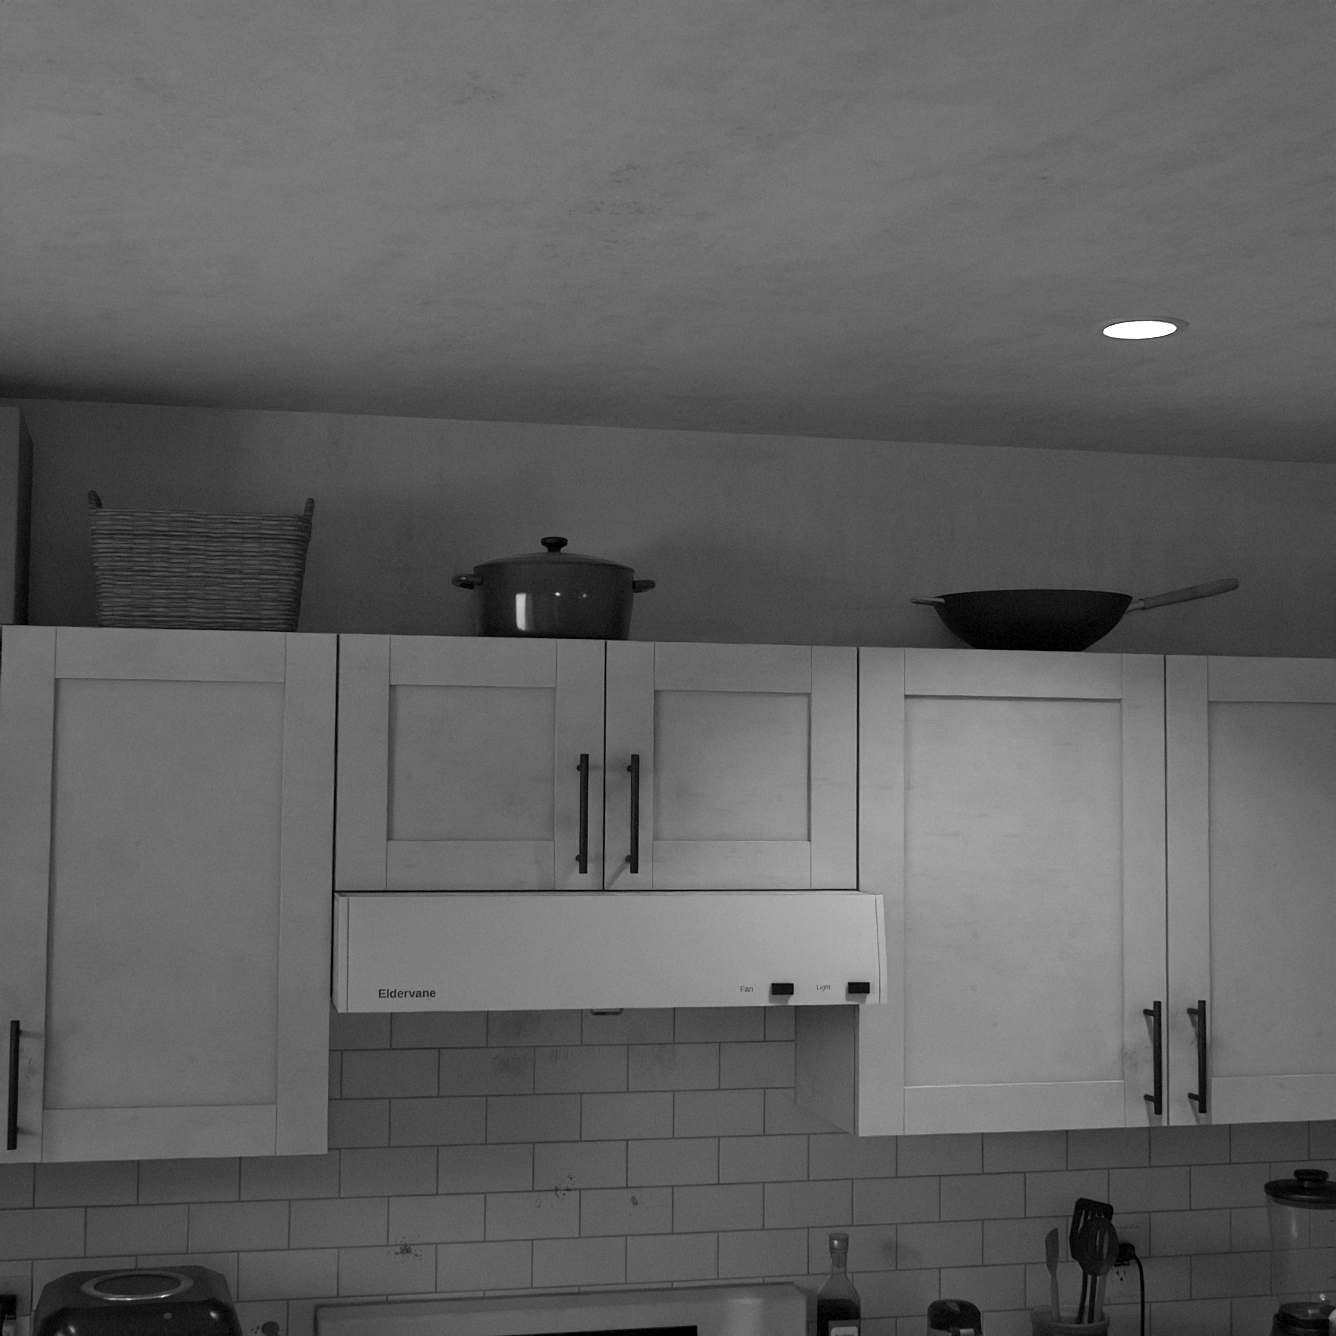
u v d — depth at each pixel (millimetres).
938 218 2009
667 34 1524
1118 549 3370
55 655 2652
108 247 2139
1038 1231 3252
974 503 3316
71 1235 2914
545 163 1842
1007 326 2472
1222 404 2954
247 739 2708
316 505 3071
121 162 1846
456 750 2771
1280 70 1586
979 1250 3227
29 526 2928
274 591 2767
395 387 2881
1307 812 3061
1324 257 2139
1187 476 3408
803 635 3234
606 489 3176
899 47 1547
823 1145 3179
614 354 2651
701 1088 3140
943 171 1856
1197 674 3025
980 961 2925
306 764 2716
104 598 2731
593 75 1613
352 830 2724
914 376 2776
